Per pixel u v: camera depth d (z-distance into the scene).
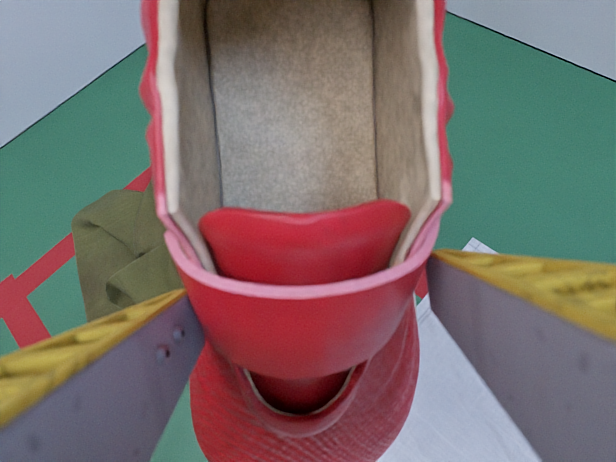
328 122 0.116
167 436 0.323
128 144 0.478
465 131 0.417
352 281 0.068
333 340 0.073
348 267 0.071
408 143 0.094
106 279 0.395
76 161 0.477
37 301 0.398
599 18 0.389
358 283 0.068
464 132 0.416
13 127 0.504
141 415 0.062
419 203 0.079
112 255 0.404
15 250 0.430
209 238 0.072
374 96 0.117
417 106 0.079
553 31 0.428
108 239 0.418
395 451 0.295
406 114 0.092
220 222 0.065
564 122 0.405
